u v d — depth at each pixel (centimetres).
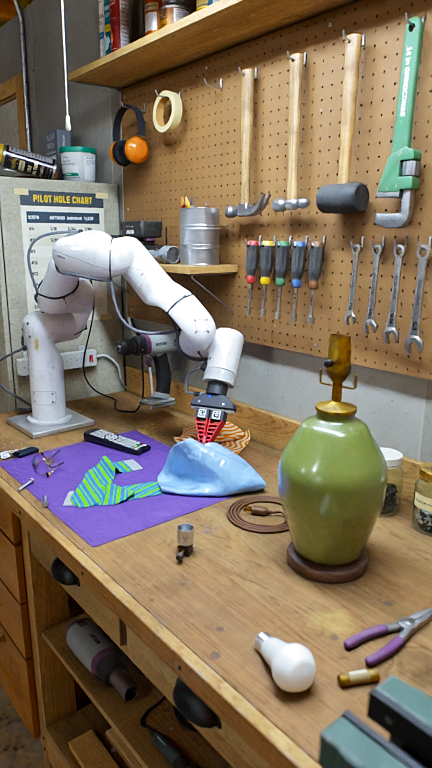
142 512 112.7
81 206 183.2
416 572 93.0
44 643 139.4
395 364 115.3
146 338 159.4
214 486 119.6
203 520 109.9
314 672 67.2
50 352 156.6
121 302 199.4
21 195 170.5
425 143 103.2
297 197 128.5
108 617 99.9
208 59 144.1
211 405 130.6
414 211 107.0
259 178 136.7
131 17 171.1
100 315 195.1
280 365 144.5
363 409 126.4
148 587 88.7
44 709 143.2
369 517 86.6
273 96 129.4
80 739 138.8
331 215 122.0
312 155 123.4
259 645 73.9
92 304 158.6
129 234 163.3
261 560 96.4
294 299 129.1
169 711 114.7
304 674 66.4
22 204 171.3
